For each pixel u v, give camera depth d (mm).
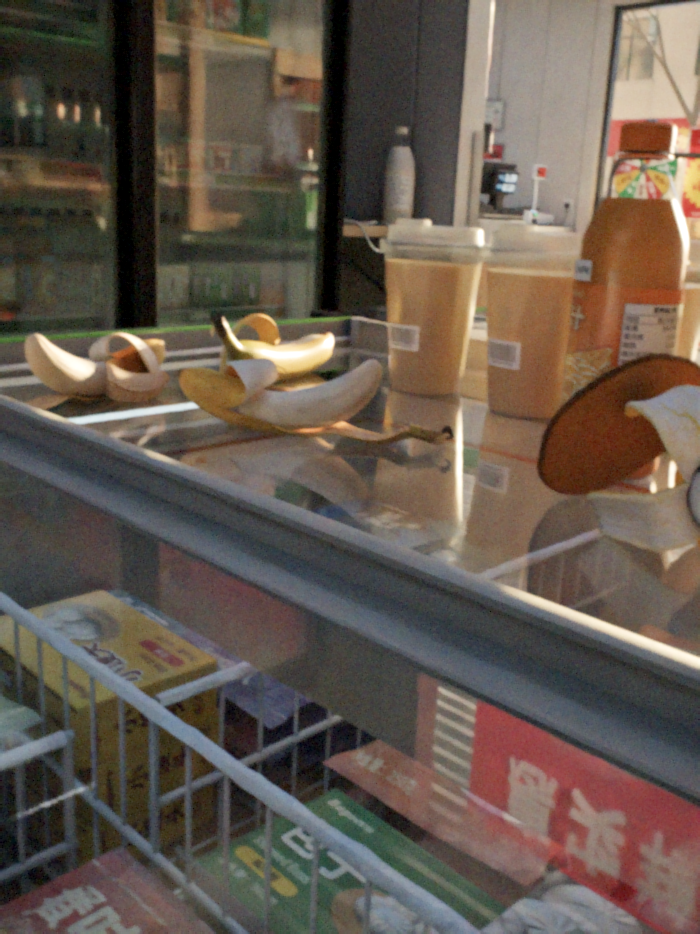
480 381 946
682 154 4107
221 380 667
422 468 1087
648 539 450
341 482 1125
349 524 1021
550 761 251
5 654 614
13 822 646
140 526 387
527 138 7336
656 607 897
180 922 431
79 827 577
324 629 311
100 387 739
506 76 7387
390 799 548
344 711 331
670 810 227
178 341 963
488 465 1017
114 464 450
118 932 407
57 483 437
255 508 371
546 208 7310
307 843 504
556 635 279
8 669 614
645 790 232
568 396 594
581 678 273
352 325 1099
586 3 6812
